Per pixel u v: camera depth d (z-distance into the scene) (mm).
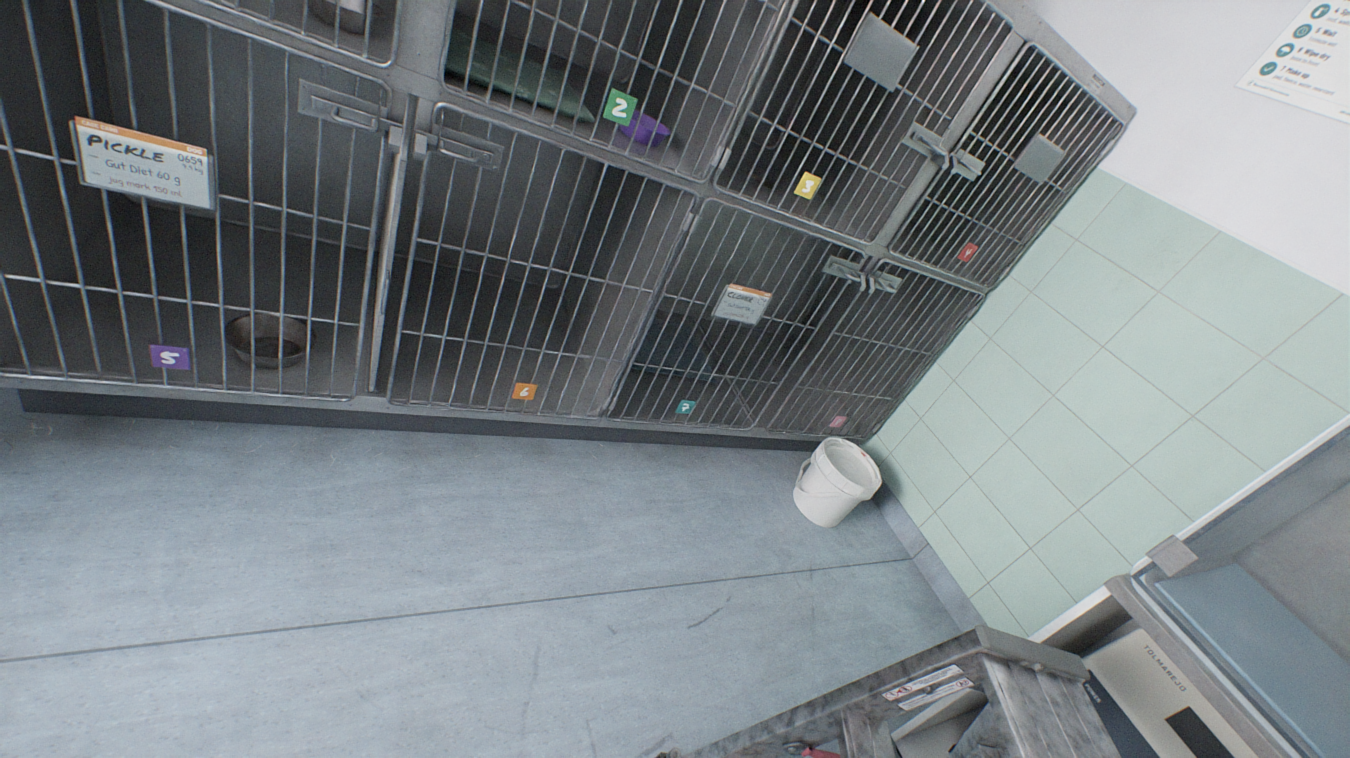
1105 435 1655
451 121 1633
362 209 1705
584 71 1626
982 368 1996
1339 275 1289
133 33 1283
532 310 1952
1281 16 1414
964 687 831
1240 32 1479
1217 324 1463
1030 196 1707
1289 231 1365
